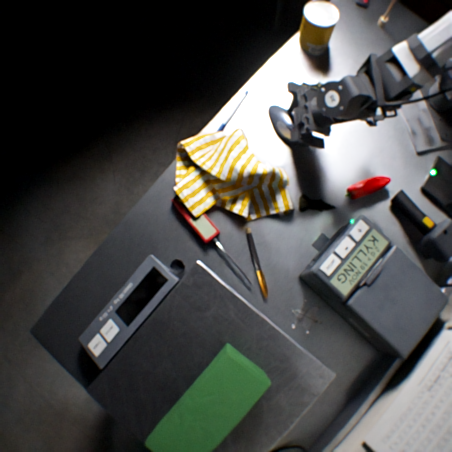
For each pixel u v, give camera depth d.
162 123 1.772
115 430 1.494
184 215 0.745
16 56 1.878
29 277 1.633
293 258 0.744
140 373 0.631
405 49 0.511
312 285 0.689
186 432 0.518
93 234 1.670
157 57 1.848
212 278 0.664
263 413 0.615
